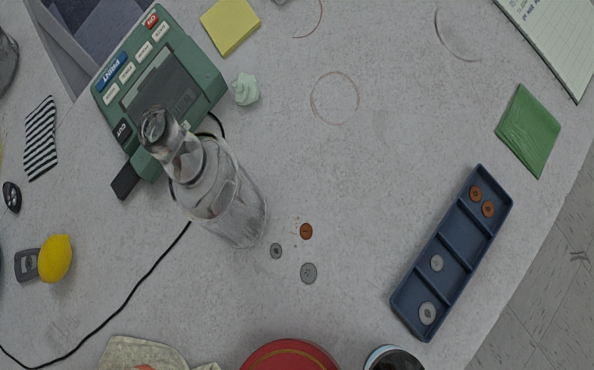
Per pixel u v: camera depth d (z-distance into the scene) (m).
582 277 1.192
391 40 0.599
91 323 0.578
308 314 0.540
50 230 0.619
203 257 0.574
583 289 1.184
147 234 0.593
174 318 0.563
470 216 0.527
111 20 1.658
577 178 1.260
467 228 0.529
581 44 0.547
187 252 0.579
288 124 0.595
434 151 0.558
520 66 0.564
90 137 0.641
